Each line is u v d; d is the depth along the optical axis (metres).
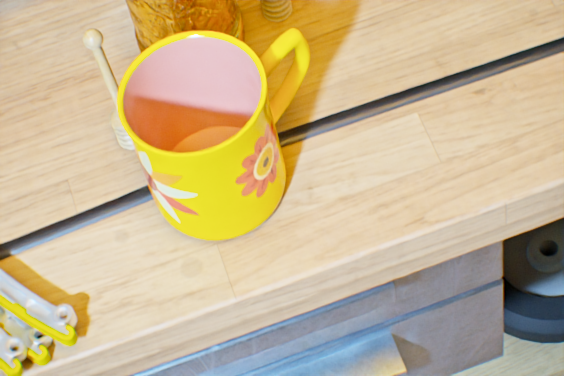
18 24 0.991
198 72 0.857
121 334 0.847
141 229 0.885
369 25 0.945
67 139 0.931
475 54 0.920
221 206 0.834
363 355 1.028
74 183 0.911
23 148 0.932
